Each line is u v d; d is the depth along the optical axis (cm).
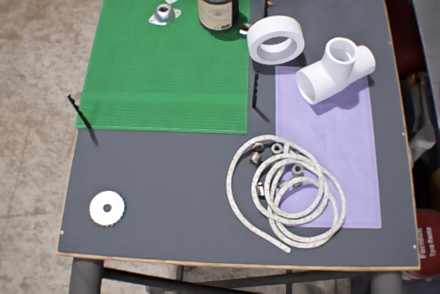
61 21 197.7
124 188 78.1
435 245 122.6
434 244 122.7
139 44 90.4
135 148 81.2
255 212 76.2
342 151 80.5
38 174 167.0
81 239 74.3
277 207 74.6
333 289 149.0
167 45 90.1
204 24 90.6
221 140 81.7
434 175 142.6
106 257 73.7
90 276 74.6
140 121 83.1
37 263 153.0
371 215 75.6
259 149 80.0
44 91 182.2
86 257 74.1
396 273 74.0
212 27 89.9
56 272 151.8
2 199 162.8
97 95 85.5
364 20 93.1
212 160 80.1
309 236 74.4
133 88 86.0
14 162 169.1
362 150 80.6
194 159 80.2
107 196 77.0
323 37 91.1
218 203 76.9
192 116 83.4
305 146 81.0
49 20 198.2
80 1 202.5
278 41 90.7
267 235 73.7
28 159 169.6
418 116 142.5
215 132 82.0
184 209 76.5
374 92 85.7
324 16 93.5
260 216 75.9
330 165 79.4
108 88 86.1
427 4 85.7
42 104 179.6
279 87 86.1
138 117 83.4
